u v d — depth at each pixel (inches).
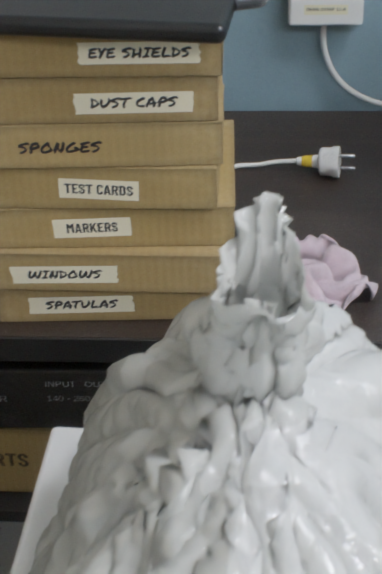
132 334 42.85
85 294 42.83
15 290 42.78
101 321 43.54
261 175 51.68
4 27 35.42
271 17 54.32
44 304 43.10
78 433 29.08
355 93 55.72
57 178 39.68
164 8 35.42
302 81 56.19
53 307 43.17
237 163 52.59
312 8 52.68
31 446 49.38
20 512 50.34
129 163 39.15
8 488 51.06
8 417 48.00
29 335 43.01
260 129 55.07
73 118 38.12
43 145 38.74
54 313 43.39
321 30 53.83
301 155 52.98
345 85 55.52
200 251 41.09
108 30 34.91
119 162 39.13
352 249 46.81
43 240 41.34
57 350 43.14
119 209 40.49
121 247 41.45
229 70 56.07
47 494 27.44
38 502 27.24
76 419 47.90
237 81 56.40
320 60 55.47
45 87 37.46
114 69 36.89
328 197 50.02
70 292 42.79
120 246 41.43
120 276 41.69
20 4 36.02
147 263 41.26
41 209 40.53
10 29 35.43
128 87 37.41
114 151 38.87
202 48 36.33
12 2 36.17
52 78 37.25
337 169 50.57
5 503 50.69
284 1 53.81
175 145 38.70
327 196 50.09
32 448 49.44
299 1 52.53
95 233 41.07
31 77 37.19
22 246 41.52
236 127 55.31
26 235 41.22
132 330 43.05
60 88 37.47
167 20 34.69
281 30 54.68
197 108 37.81
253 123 55.57
